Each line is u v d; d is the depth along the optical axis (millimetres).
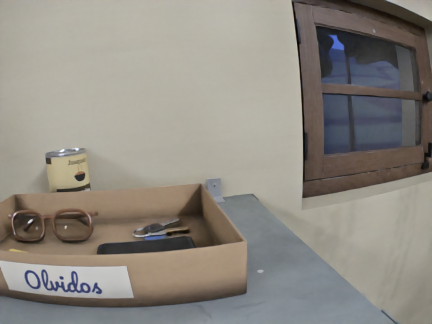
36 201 332
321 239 536
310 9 547
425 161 660
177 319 167
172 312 175
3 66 389
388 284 609
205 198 347
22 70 400
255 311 173
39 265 158
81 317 156
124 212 363
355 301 161
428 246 630
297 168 506
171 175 470
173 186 374
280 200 508
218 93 467
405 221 585
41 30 397
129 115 447
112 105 440
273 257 255
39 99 414
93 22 415
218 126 473
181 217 378
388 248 584
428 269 654
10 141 411
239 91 472
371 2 544
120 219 363
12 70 395
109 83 435
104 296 172
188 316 171
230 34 458
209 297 190
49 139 426
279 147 495
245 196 477
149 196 368
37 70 407
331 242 542
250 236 311
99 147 444
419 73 625
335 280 196
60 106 424
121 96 441
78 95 427
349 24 567
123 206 362
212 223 311
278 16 467
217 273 189
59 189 349
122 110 444
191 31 447
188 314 173
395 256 596
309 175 589
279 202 508
